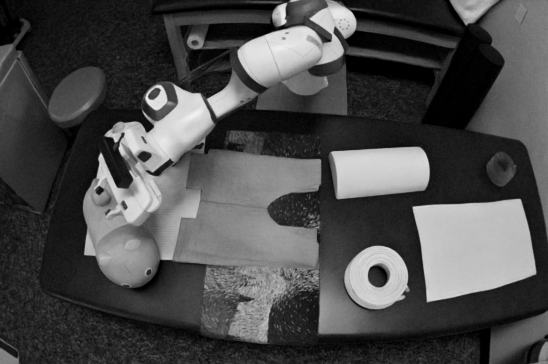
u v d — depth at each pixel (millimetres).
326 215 998
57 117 1419
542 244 950
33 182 1595
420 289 895
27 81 1377
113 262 735
